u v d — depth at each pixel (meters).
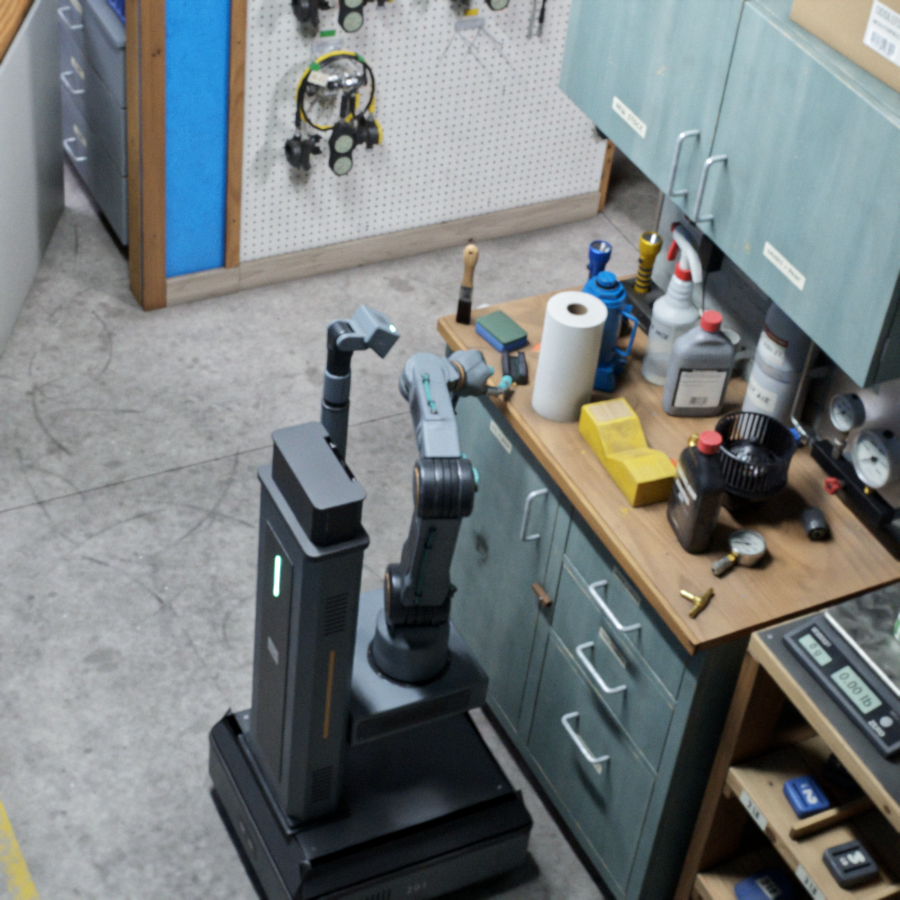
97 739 3.967
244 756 3.673
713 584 3.226
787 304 3.004
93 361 4.954
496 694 3.985
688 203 3.198
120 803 3.844
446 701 3.504
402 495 4.669
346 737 3.450
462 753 3.708
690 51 3.088
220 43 4.736
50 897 3.651
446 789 3.633
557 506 3.518
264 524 3.239
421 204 5.404
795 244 2.947
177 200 4.980
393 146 5.220
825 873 3.105
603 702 3.530
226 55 4.767
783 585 3.242
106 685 4.086
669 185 3.164
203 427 4.792
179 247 5.082
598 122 3.407
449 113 5.240
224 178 5.008
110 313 5.124
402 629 3.425
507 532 3.746
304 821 3.515
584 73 3.412
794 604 3.208
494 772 3.679
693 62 3.087
